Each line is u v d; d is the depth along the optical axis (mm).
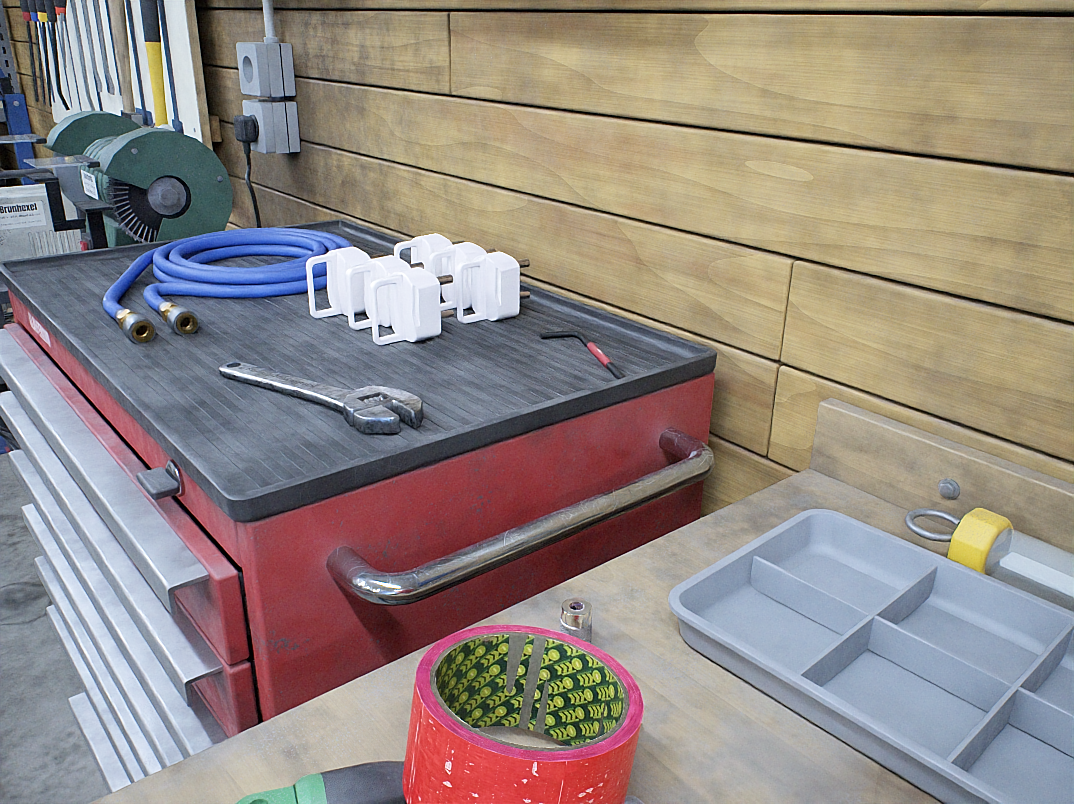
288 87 1372
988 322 638
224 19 1522
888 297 694
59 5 2003
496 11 998
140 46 1744
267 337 843
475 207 1088
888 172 670
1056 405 616
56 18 2085
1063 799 434
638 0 815
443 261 931
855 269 712
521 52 957
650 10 829
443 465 634
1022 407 634
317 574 594
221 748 457
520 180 1010
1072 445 614
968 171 625
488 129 1033
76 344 780
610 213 927
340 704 488
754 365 813
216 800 427
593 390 705
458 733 364
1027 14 587
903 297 684
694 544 645
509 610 569
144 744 844
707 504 903
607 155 894
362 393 682
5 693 1746
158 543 614
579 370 776
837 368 745
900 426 697
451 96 1102
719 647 511
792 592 567
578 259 965
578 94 906
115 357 786
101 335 836
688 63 790
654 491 694
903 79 645
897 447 694
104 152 1186
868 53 660
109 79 1880
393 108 1180
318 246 1065
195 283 967
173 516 644
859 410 725
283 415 679
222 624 589
